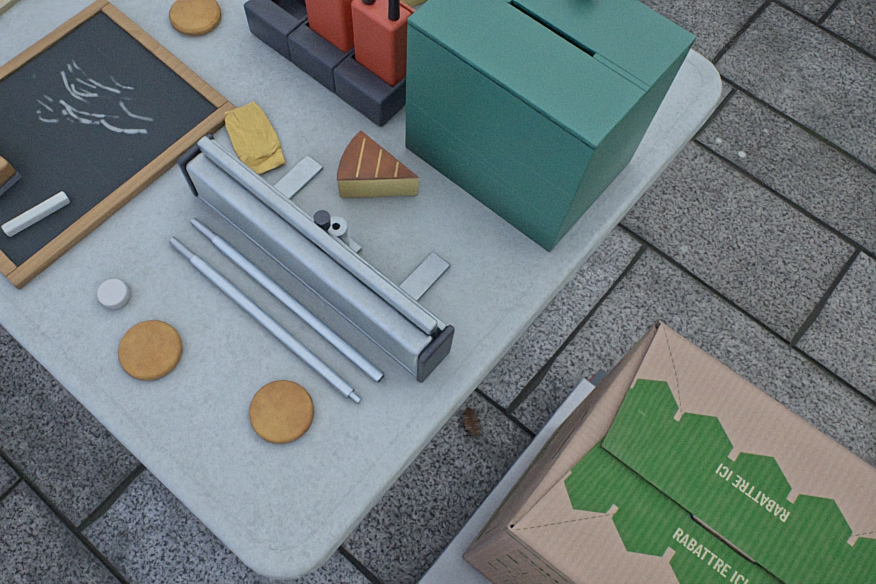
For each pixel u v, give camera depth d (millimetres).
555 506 750
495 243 775
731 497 751
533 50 624
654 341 814
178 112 824
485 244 774
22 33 874
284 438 683
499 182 734
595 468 765
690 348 811
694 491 753
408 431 698
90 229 770
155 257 765
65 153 802
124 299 737
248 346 729
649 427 778
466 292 753
